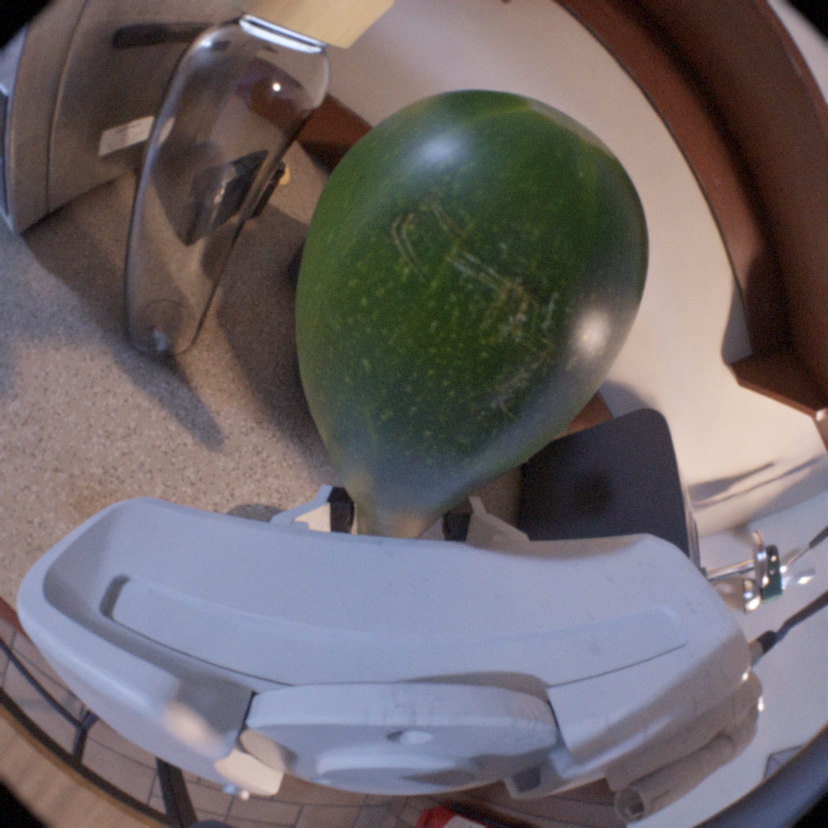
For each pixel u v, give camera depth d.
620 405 0.576
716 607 0.057
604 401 0.571
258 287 0.257
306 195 0.336
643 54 0.149
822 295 0.160
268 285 0.265
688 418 0.534
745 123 0.125
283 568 0.073
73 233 0.134
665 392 0.516
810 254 0.152
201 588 0.059
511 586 0.076
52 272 0.121
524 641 0.061
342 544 0.087
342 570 0.077
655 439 0.302
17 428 0.093
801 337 0.258
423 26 0.210
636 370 0.510
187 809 0.083
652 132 0.236
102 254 0.155
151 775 0.312
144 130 0.137
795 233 0.163
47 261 0.116
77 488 0.120
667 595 0.067
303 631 0.058
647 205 0.315
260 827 0.394
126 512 0.074
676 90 0.166
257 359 0.238
